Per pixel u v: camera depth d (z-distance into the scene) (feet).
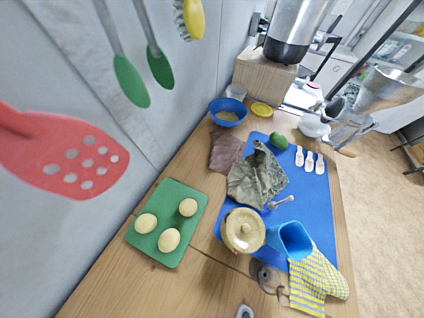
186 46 0.964
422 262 3.330
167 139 1.240
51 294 0.673
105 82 0.550
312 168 1.402
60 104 0.449
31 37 0.339
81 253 0.769
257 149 1.489
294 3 1.296
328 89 6.303
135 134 0.829
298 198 1.229
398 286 2.994
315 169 1.447
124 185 0.920
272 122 1.885
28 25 0.327
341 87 6.069
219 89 2.113
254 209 1.140
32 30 0.336
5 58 0.315
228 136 1.590
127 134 0.783
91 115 0.558
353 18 5.435
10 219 0.431
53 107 0.435
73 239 0.687
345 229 1.102
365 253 3.376
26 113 0.298
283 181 1.287
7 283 0.481
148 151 1.020
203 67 1.337
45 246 0.566
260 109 2.006
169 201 1.100
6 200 0.407
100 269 0.827
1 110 0.255
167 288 0.806
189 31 0.650
